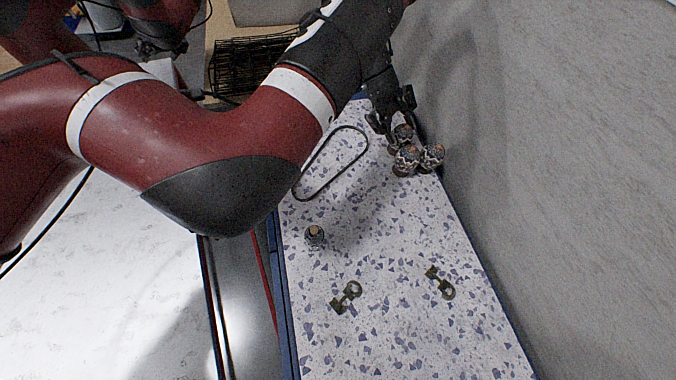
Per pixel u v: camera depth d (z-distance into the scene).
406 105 0.554
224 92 0.743
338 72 0.248
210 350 0.438
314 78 0.240
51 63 0.189
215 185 0.195
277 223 0.533
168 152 0.191
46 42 0.492
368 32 0.268
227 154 0.203
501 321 0.468
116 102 0.188
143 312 0.459
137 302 0.466
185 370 0.421
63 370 0.409
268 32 0.923
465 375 0.422
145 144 0.189
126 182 0.206
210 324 0.459
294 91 0.231
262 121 0.219
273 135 0.219
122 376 0.411
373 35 0.274
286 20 0.938
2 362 0.407
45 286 0.467
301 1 0.892
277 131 0.221
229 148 0.204
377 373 0.415
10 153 0.178
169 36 0.511
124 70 0.205
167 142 0.192
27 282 0.468
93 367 0.414
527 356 0.443
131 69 0.211
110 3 2.247
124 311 0.457
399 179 0.610
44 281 0.471
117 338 0.436
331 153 0.634
